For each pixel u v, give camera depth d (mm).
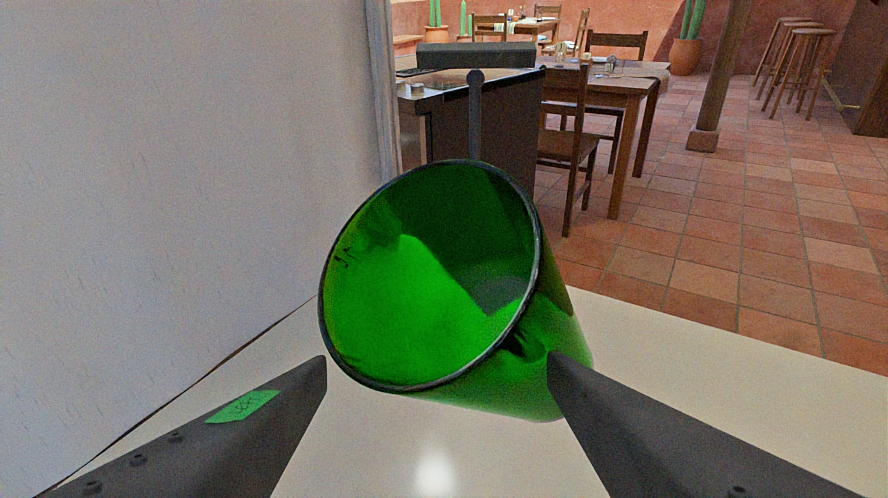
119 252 498
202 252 590
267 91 610
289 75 637
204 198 573
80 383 497
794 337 1774
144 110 490
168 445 89
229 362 654
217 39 536
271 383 129
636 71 2623
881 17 3994
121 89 466
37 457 479
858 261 2224
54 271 453
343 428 554
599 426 111
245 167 611
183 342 592
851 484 481
